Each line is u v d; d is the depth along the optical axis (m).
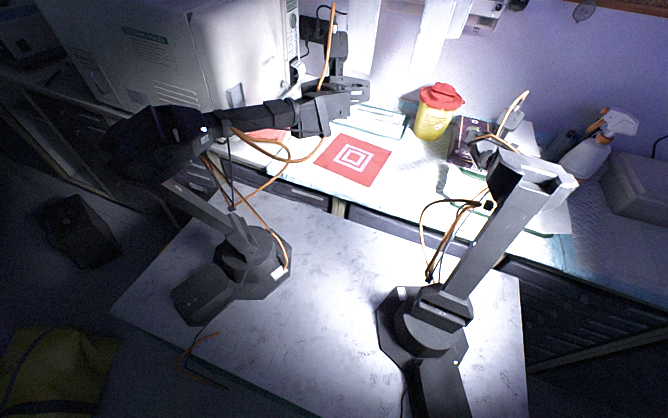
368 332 0.628
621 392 1.050
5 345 1.292
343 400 0.543
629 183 0.796
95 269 1.556
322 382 0.560
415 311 0.552
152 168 0.347
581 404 1.292
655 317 0.727
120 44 0.759
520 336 0.644
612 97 0.850
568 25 0.774
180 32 0.657
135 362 1.283
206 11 0.637
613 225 0.820
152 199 1.497
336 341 0.611
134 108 0.949
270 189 0.946
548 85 0.890
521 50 0.853
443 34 0.721
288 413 1.199
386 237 0.799
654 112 0.837
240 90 0.790
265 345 0.596
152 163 0.346
